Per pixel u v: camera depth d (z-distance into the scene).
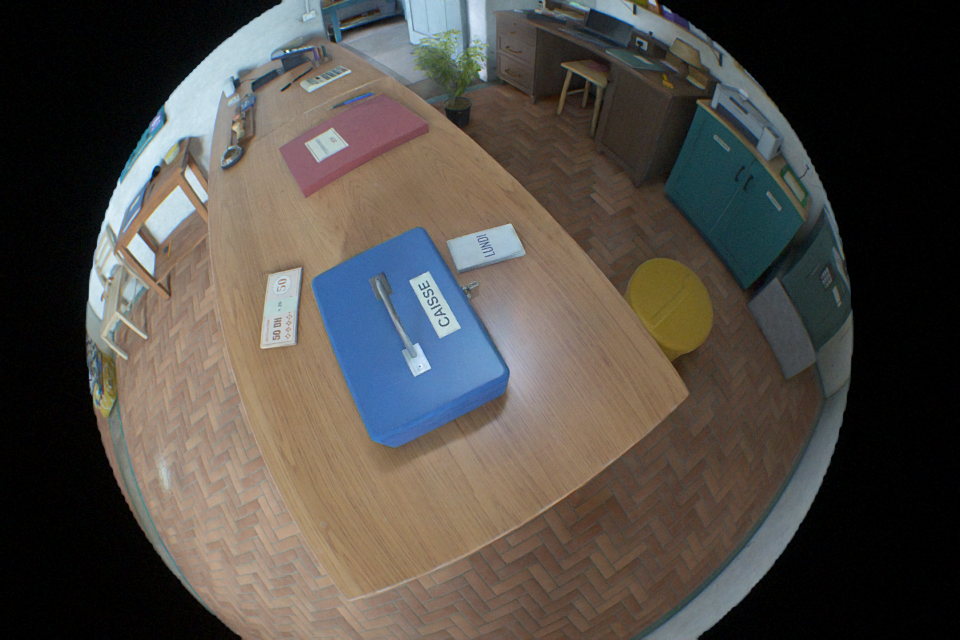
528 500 0.455
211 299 1.662
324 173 0.654
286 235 0.632
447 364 0.436
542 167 1.879
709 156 1.265
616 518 1.228
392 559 0.427
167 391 1.467
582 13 1.516
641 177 1.697
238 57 0.978
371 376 0.433
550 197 1.792
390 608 1.106
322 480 0.470
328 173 0.653
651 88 1.190
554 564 1.173
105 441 1.247
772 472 1.187
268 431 0.497
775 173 0.900
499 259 0.580
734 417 1.333
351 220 0.634
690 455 1.296
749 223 1.256
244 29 0.694
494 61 2.102
